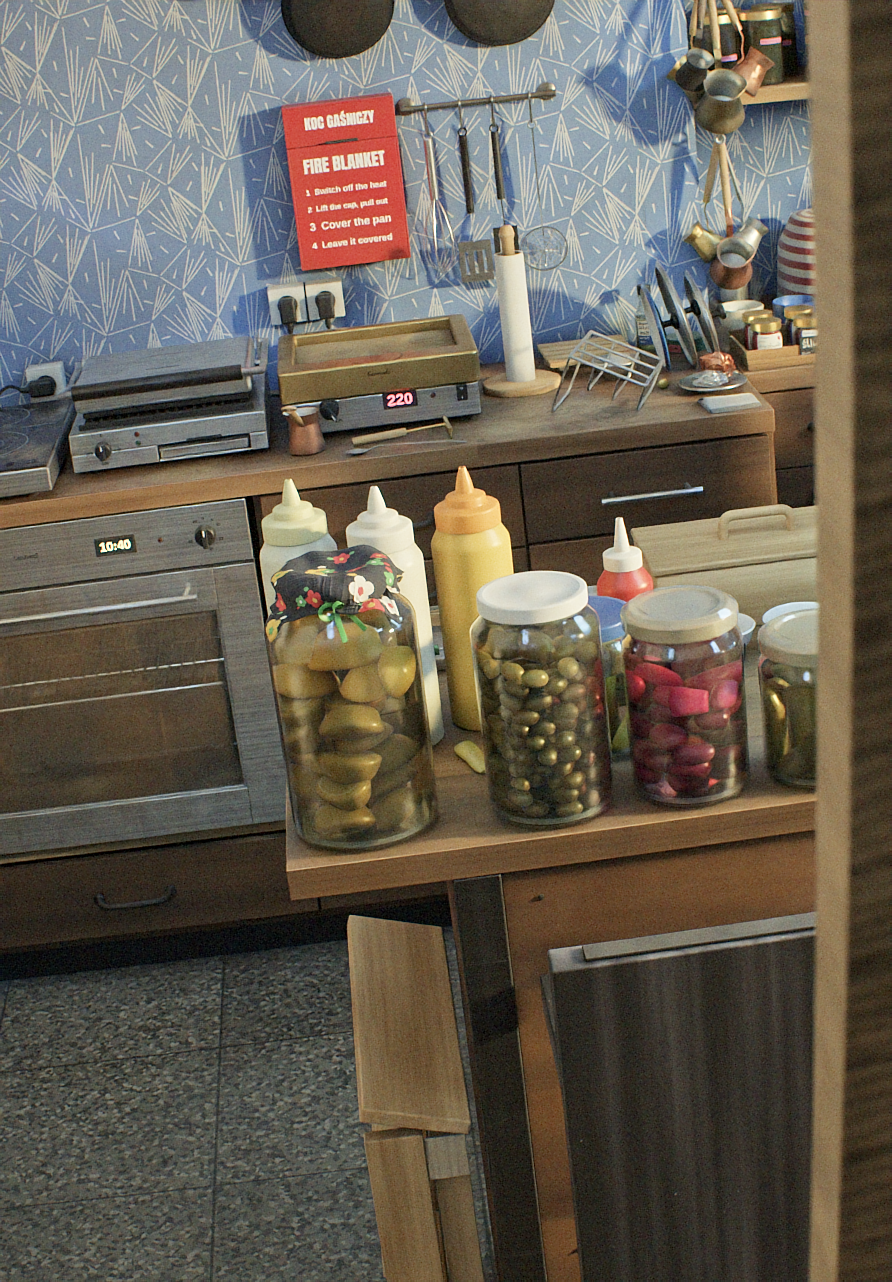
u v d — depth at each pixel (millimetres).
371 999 2321
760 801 1920
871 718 469
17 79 3630
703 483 3441
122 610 3375
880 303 417
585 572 3477
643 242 3843
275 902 3639
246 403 3438
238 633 3452
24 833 3543
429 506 3412
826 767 501
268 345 3846
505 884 1919
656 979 1752
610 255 3846
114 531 3377
